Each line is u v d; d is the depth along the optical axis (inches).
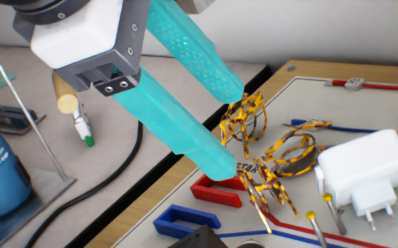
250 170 43.55
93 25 18.37
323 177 35.67
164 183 45.71
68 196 50.68
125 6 19.45
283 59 53.39
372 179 35.24
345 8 47.66
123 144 53.09
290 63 50.75
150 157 50.60
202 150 21.68
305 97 47.07
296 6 50.00
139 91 19.98
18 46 74.24
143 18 19.90
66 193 51.05
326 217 38.34
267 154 41.86
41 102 62.78
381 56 48.02
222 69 23.07
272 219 39.72
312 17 49.69
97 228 47.65
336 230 37.39
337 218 36.62
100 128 55.96
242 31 54.33
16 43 74.16
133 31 19.46
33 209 50.61
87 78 19.88
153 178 49.57
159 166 49.76
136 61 19.28
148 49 62.06
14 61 71.39
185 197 43.88
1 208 50.88
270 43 53.30
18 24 20.00
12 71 69.79
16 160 51.49
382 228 36.36
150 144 51.81
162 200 44.47
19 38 73.31
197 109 52.99
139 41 19.55
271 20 52.04
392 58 47.58
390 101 43.61
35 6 18.55
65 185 51.39
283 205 40.23
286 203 40.26
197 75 23.12
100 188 49.72
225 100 23.80
